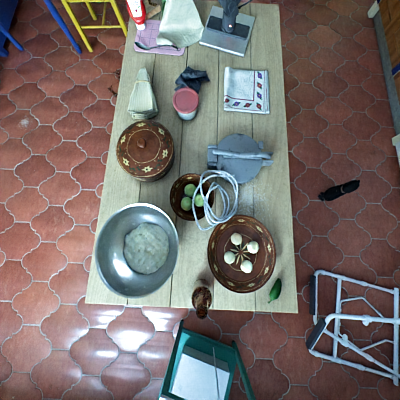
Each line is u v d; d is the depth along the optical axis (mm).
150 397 1265
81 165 1608
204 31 851
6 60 1827
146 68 817
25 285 1403
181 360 1096
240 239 628
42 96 1747
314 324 1373
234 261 641
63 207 1533
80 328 1347
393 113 1734
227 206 692
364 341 1351
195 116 770
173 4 744
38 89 1762
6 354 1308
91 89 1769
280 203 697
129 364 1304
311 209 1551
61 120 1697
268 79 812
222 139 714
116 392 1269
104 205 688
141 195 697
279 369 1311
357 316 1161
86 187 1568
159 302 621
